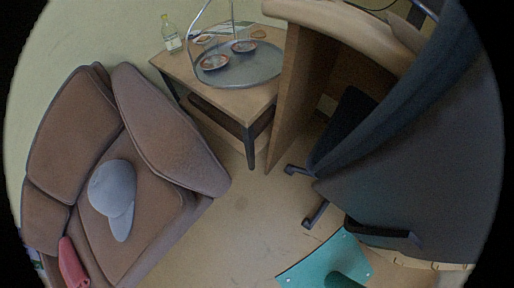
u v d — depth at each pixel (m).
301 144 0.850
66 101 0.154
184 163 0.232
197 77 0.379
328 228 0.626
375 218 0.158
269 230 0.642
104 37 0.252
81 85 0.189
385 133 0.090
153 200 0.305
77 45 0.153
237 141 0.685
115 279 0.172
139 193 0.307
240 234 0.635
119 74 0.318
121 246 0.231
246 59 0.438
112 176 0.245
